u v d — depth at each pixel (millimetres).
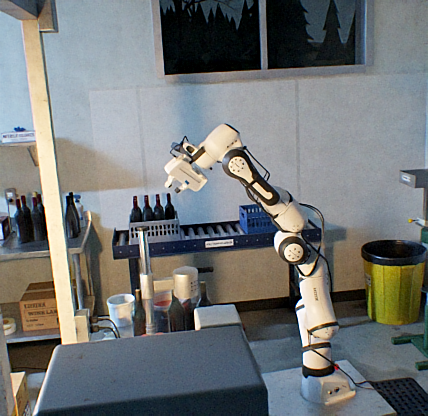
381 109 4468
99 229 4388
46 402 781
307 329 2202
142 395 785
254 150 4408
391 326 4294
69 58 4077
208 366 854
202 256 4548
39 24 1943
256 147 4405
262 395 792
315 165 4500
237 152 1943
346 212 4625
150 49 4136
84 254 4417
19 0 1648
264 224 4315
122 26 4075
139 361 881
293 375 2445
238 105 4313
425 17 4349
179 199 4418
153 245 3942
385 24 4321
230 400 785
